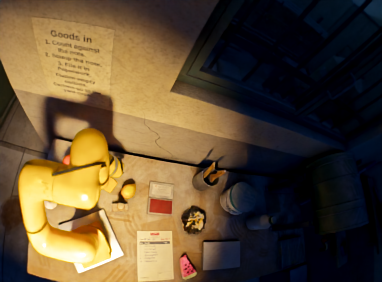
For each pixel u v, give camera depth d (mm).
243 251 796
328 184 693
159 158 888
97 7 269
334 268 1090
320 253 1286
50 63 369
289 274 1242
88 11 273
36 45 317
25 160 1211
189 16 299
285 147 767
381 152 857
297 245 931
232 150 795
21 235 941
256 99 579
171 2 274
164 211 737
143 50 364
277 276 1366
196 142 732
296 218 1028
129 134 685
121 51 363
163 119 594
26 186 251
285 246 870
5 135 1189
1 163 1082
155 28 320
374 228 910
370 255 845
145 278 583
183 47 360
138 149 803
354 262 947
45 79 416
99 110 551
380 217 838
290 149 786
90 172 309
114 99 505
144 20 303
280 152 814
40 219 301
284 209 1021
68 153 685
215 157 865
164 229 713
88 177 304
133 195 729
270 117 619
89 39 328
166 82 450
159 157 877
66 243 331
